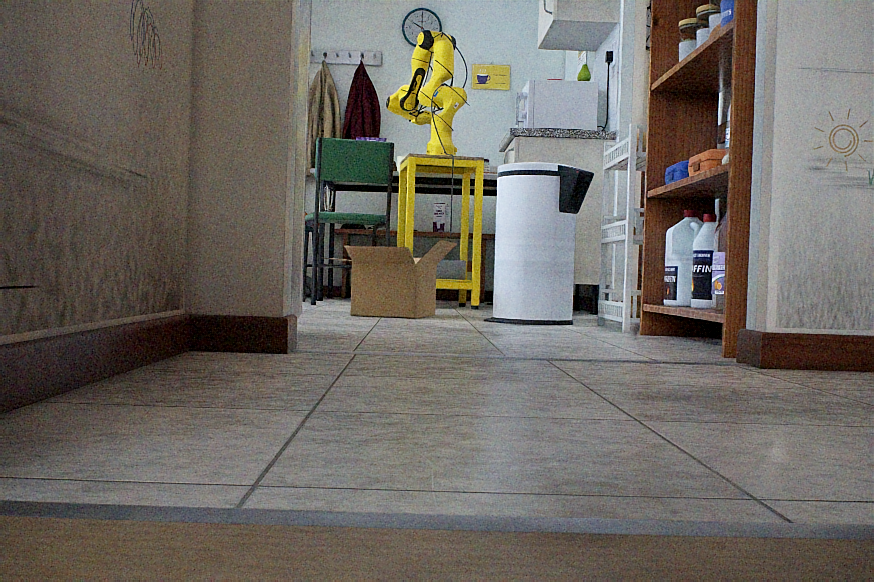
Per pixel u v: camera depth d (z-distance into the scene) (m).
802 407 1.303
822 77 1.897
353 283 3.599
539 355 2.046
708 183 2.456
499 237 3.475
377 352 1.953
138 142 1.533
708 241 2.598
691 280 2.727
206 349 1.870
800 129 1.898
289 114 1.888
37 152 1.127
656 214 2.934
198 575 0.509
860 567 0.560
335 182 5.747
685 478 0.805
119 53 1.420
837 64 1.897
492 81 6.249
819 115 1.898
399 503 0.685
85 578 0.496
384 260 3.555
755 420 1.163
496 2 6.248
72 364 1.230
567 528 0.624
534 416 1.140
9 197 1.054
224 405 1.145
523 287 3.393
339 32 6.232
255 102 1.876
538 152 4.543
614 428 1.066
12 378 1.045
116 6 1.397
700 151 2.933
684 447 0.957
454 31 6.247
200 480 0.737
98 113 1.337
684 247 2.790
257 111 1.877
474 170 4.863
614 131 4.539
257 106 1.877
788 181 1.900
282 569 0.524
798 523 0.651
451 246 3.842
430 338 2.478
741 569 0.551
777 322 1.905
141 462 0.796
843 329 1.908
